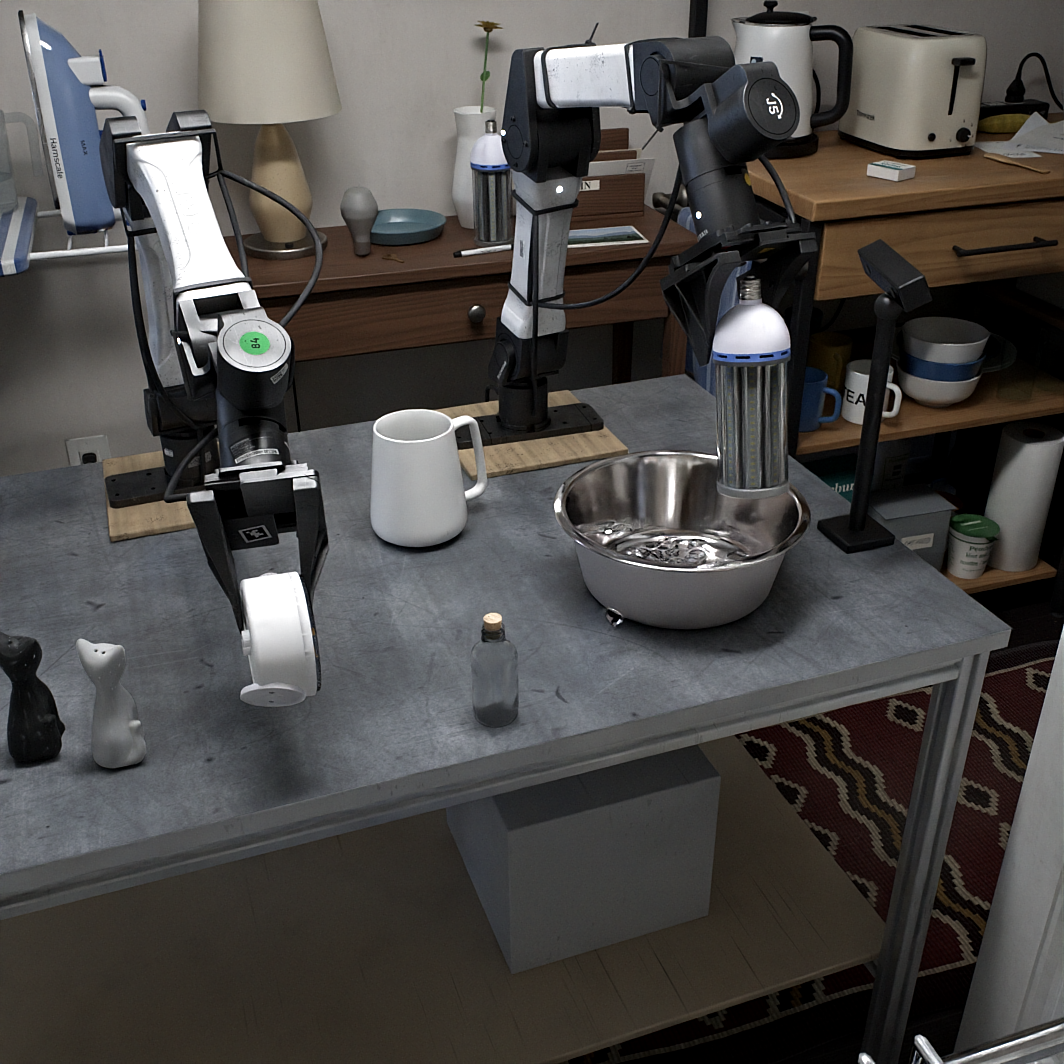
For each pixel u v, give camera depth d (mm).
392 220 2045
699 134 1023
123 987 1341
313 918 1426
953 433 2735
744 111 955
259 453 945
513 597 1174
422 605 1163
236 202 2000
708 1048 1512
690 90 1028
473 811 1390
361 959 1372
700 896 1400
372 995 1328
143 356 1218
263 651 873
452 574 1214
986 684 2178
